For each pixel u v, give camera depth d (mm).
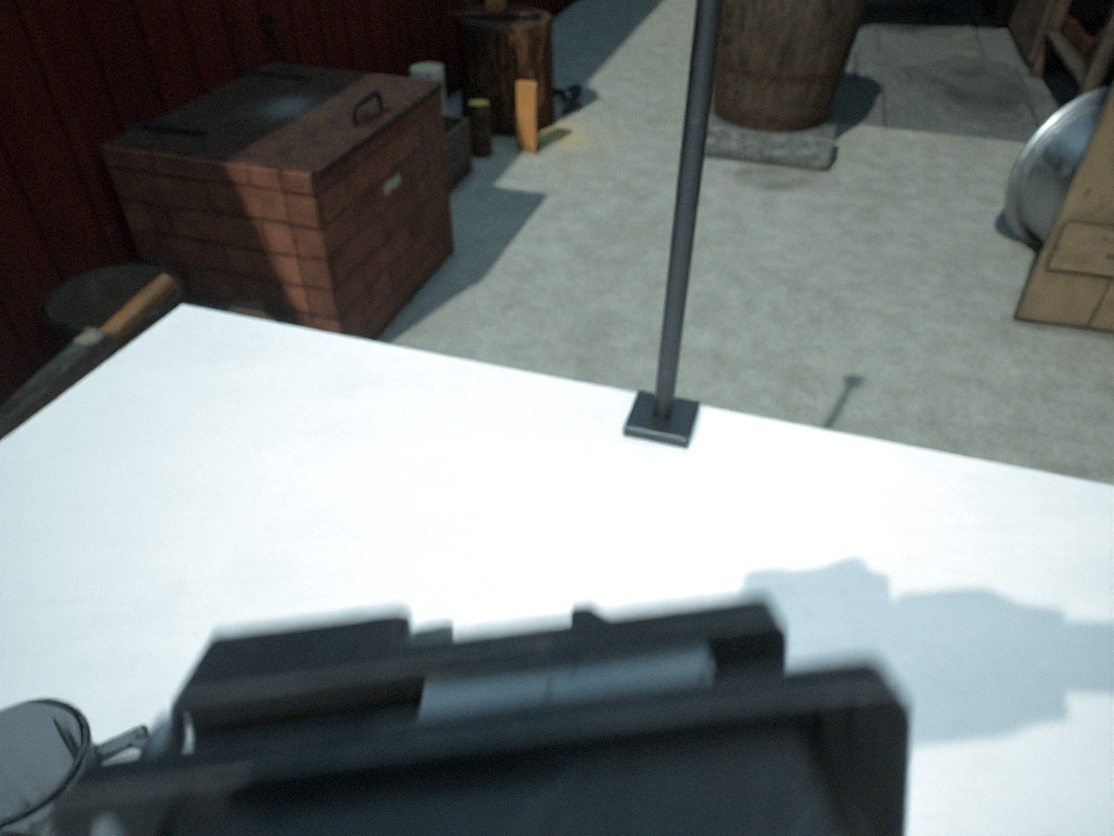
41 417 744
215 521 645
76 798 95
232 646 122
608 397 779
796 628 572
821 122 3147
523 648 114
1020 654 558
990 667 549
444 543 630
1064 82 4062
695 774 93
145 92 2006
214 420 744
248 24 2319
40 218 1781
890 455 719
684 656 112
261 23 2368
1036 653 559
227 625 568
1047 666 550
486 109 3065
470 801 93
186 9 2072
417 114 2130
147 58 1991
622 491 678
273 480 683
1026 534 646
